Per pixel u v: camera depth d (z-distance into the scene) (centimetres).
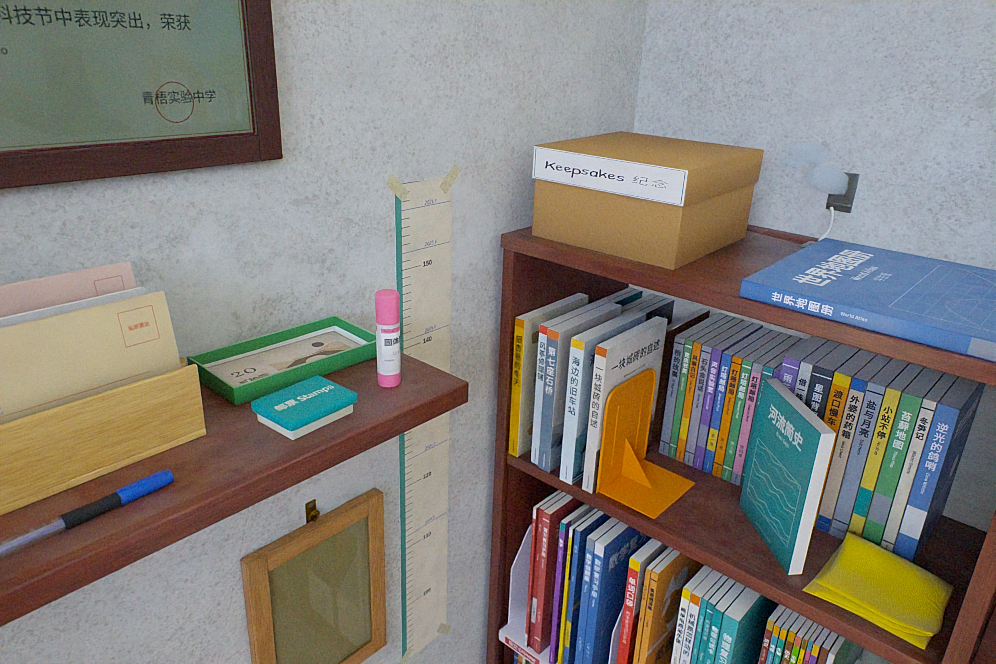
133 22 56.6
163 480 51.8
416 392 66.8
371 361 72.4
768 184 103.0
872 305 69.5
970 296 72.8
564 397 99.8
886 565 84.9
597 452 95.9
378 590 97.2
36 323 49.4
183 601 76.8
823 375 87.6
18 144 53.5
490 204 94.5
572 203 89.4
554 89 97.5
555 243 91.7
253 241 70.6
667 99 109.5
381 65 75.8
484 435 108.3
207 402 63.7
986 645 79.8
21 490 49.5
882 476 86.3
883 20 89.1
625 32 105.6
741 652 92.6
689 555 90.1
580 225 89.6
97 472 53.0
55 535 47.4
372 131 77.3
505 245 94.8
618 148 90.3
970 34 84.0
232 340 72.0
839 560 86.8
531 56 92.3
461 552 112.6
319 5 68.8
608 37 102.9
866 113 92.8
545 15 92.1
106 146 57.7
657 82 109.8
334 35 70.8
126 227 61.5
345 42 71.9
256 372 68.5
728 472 101.9
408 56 78.1
